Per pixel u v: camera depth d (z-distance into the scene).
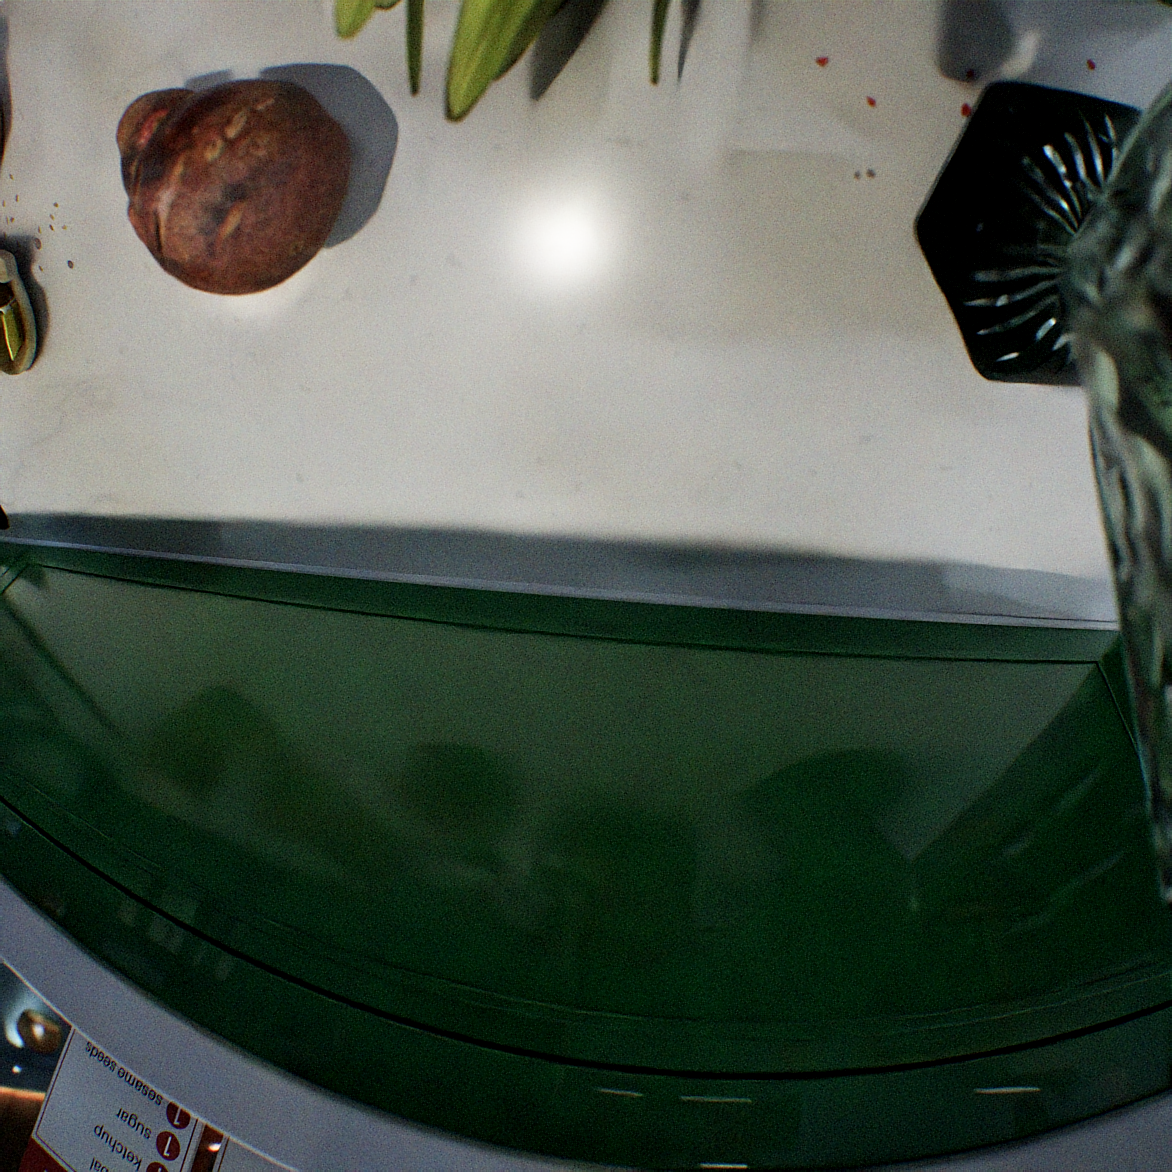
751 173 0.108
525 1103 0.086
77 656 0.193
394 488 0.192
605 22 0.088
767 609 0.196
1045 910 0.100
